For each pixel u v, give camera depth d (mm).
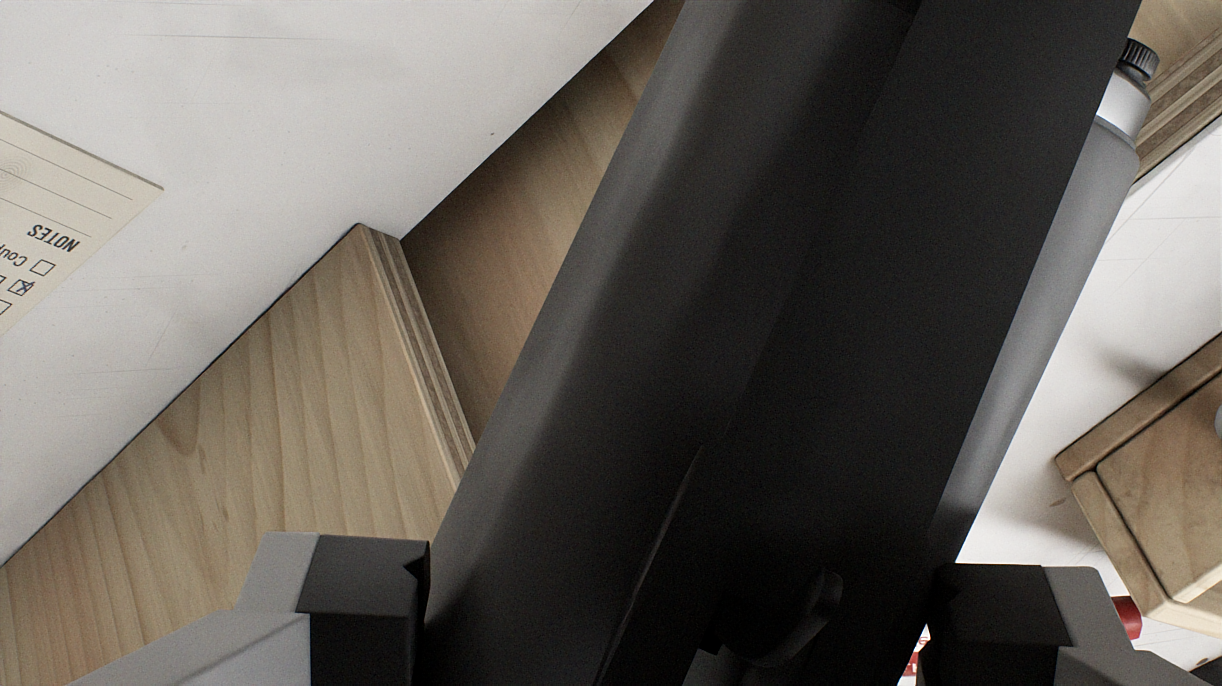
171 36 536
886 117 163
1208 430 540
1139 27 498
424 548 175
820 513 161
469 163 618
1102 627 166
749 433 160
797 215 169
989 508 582
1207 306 531
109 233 585
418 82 582
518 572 170
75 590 668
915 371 163
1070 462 565
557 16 581
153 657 154
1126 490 552
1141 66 179
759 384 160
